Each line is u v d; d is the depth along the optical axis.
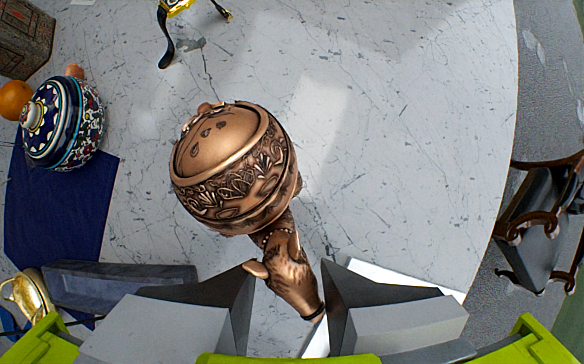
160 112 0.251
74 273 0.216
